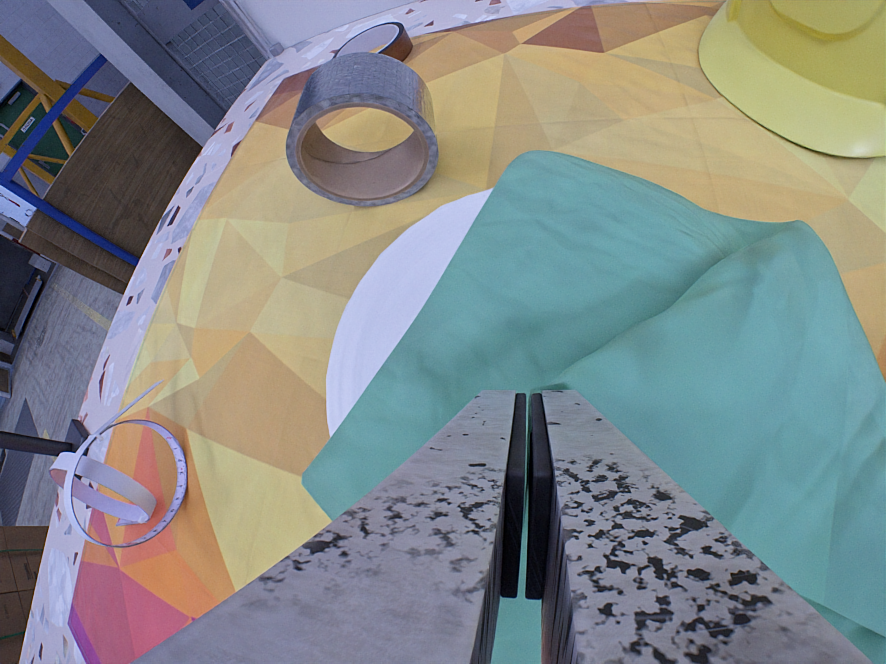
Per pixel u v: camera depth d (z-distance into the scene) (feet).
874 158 0.411
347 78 0.572
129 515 0.557
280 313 0.766
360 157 0.848
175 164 4.727
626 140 0.660
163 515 0.593
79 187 3.276
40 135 2.602
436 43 1.134
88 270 3.749
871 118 0.385
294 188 0.988
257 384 0.690
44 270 12.742
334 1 1.503
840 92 0.422
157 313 0.981
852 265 0.370
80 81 2.943
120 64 3.160
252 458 0.602
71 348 7.223
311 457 0.565
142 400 0.811
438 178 0.791
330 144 0.808
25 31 8.824
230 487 0.582
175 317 0.926
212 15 4.128
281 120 1.271
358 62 0.604
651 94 0.694
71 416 5.697
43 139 10.836
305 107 0.567
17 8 8.222
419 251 0.486
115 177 3.770
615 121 0.693
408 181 0.757
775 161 0.507
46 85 3.457
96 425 0.854
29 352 9.154
